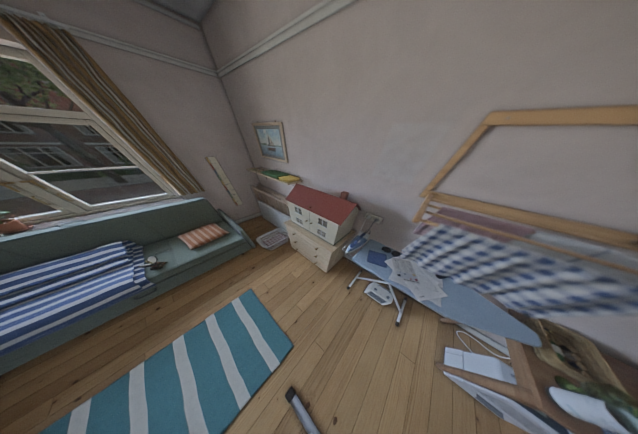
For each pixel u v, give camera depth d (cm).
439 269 53.1
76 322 92.2
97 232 114.3
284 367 93.4
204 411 77.0
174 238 151.3
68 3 73.6
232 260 169.7
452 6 39.8
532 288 38.3
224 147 161.3
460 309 70.2
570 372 55.5
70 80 79.5
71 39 74.9
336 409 80.0
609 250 36.7
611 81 33.0
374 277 158.6
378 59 55.6
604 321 59.3
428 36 45.2
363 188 98.6
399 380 90.8
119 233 123.8
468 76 44.9
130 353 95.6
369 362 97.5
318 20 59.3
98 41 83.3
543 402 51.1
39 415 73.7
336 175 107.7
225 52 104.9
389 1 45.9
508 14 35.8
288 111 100.2
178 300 126.8
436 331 115.7
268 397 82.4
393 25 48.3
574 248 40.0
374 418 77.9
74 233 106.3
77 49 78.6
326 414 78.3
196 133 137.7
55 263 98.2
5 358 78.4
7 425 70.9
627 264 36.0
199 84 121.0
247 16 78.4
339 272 162.2
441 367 93.3
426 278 85.1
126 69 94.7
